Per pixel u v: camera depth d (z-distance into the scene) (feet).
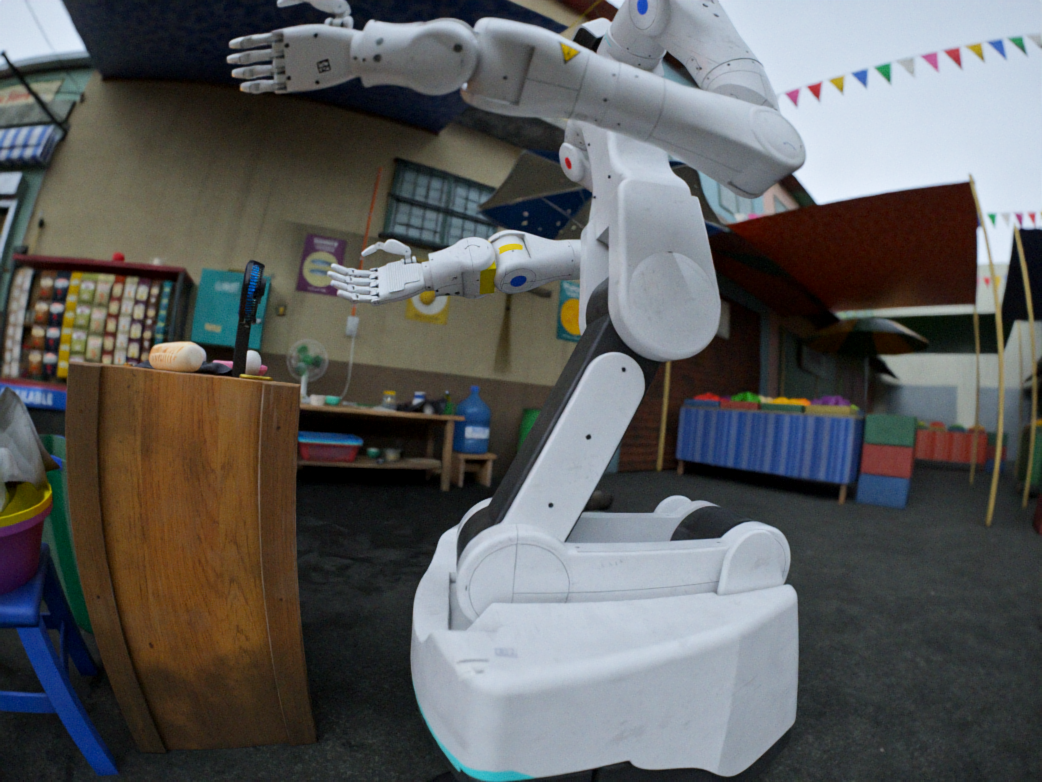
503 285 2.429
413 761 1.688
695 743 1.176
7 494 0.869
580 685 1.102
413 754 1.747
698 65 1.295
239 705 1.442
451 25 0.959
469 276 2.350
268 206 7.905
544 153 6.794
